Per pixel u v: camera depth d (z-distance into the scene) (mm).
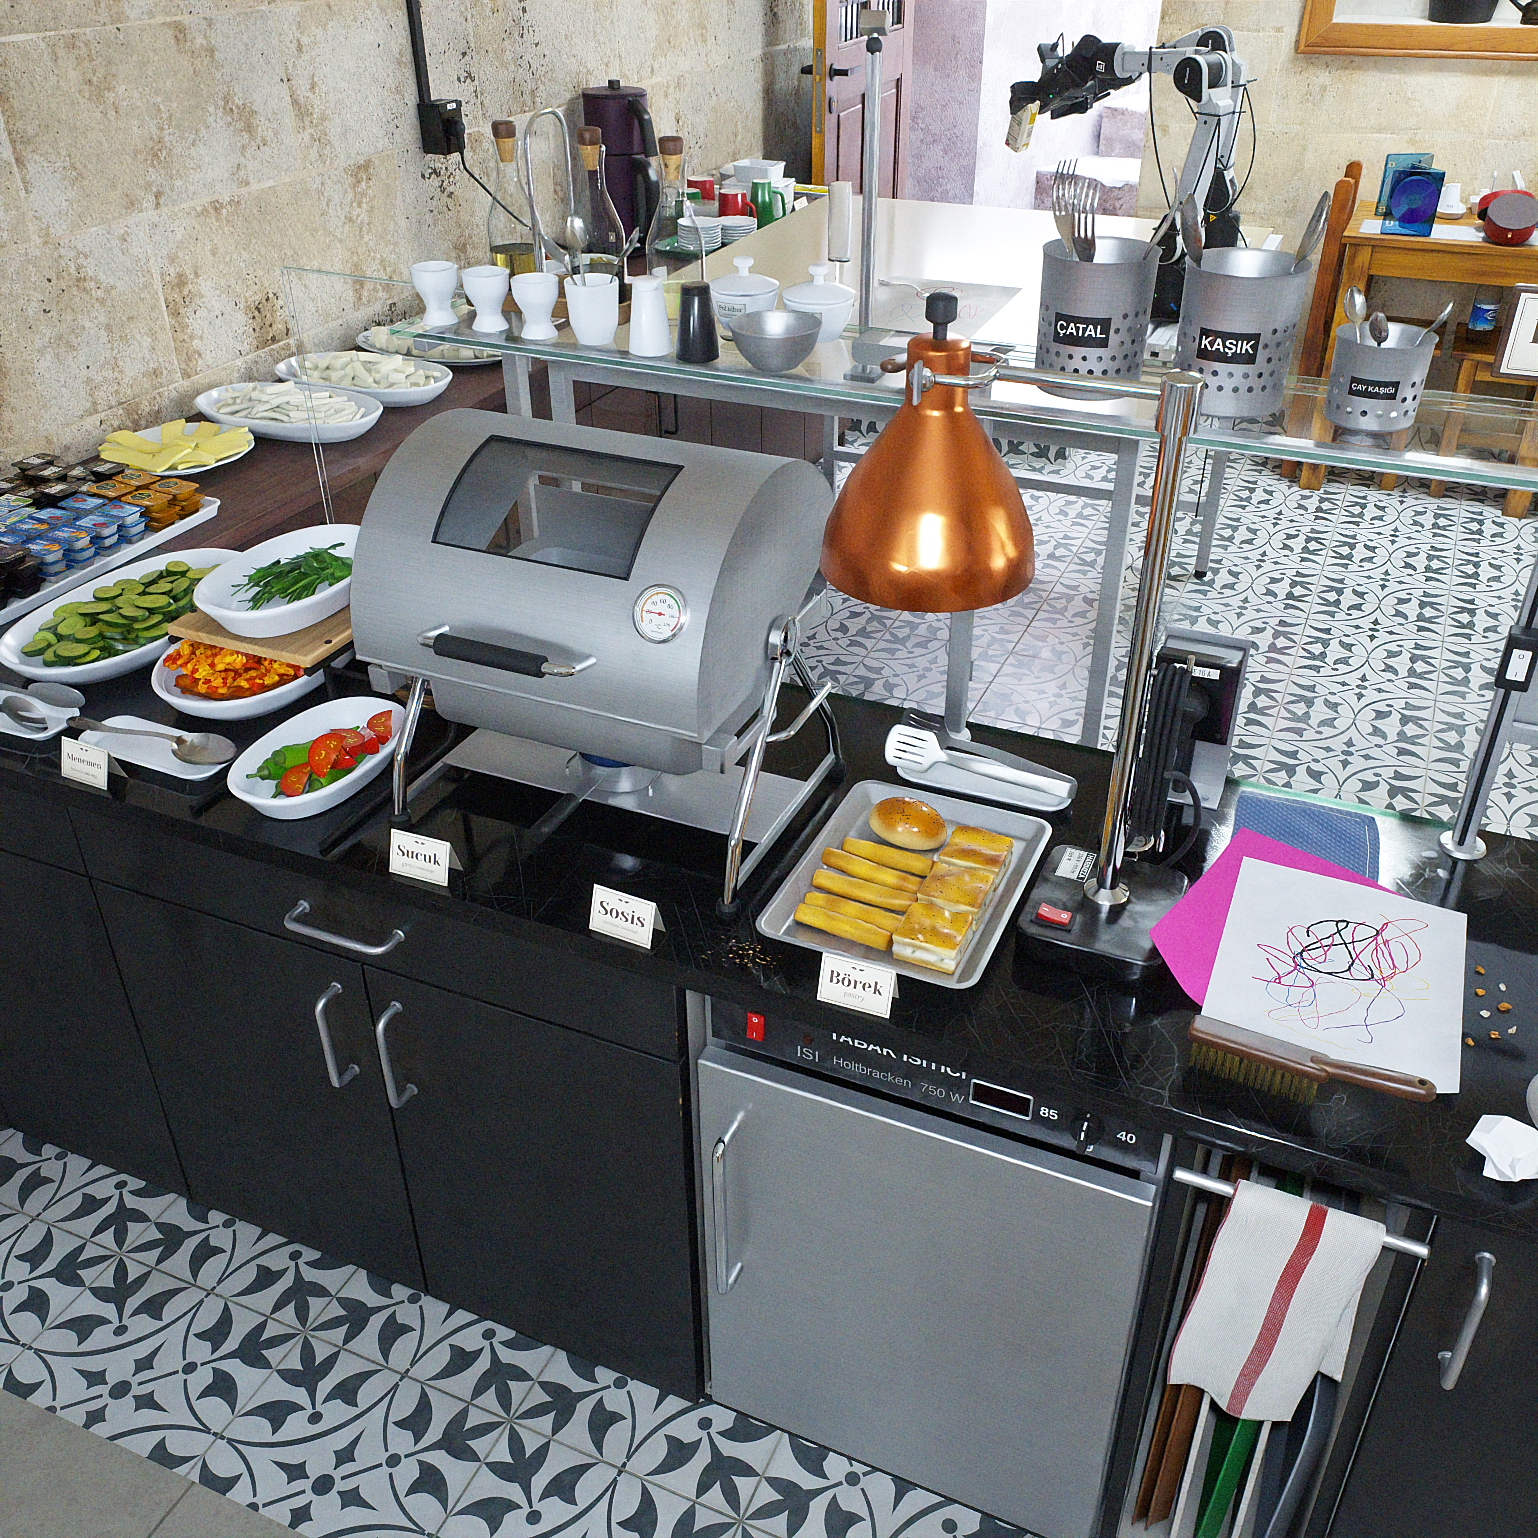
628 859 1525
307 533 1620
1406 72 4372
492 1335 1987
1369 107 4453
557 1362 1951
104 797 1630
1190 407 1127
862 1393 1640
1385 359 1236
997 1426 1568
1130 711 1281
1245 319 1255
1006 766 1653
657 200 3659
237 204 2725
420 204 3203
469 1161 1733
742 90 4480
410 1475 1819
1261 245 3417
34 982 1941
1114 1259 1368
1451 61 4314
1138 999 1338
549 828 1467
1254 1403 1299
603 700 1334
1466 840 1537
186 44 2546
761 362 1416
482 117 3343
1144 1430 1749
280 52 2750
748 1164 1521
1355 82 4436
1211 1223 1645
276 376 2909
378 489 1405
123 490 2264
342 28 2878
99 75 2403
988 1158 1370
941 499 1199
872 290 2510
